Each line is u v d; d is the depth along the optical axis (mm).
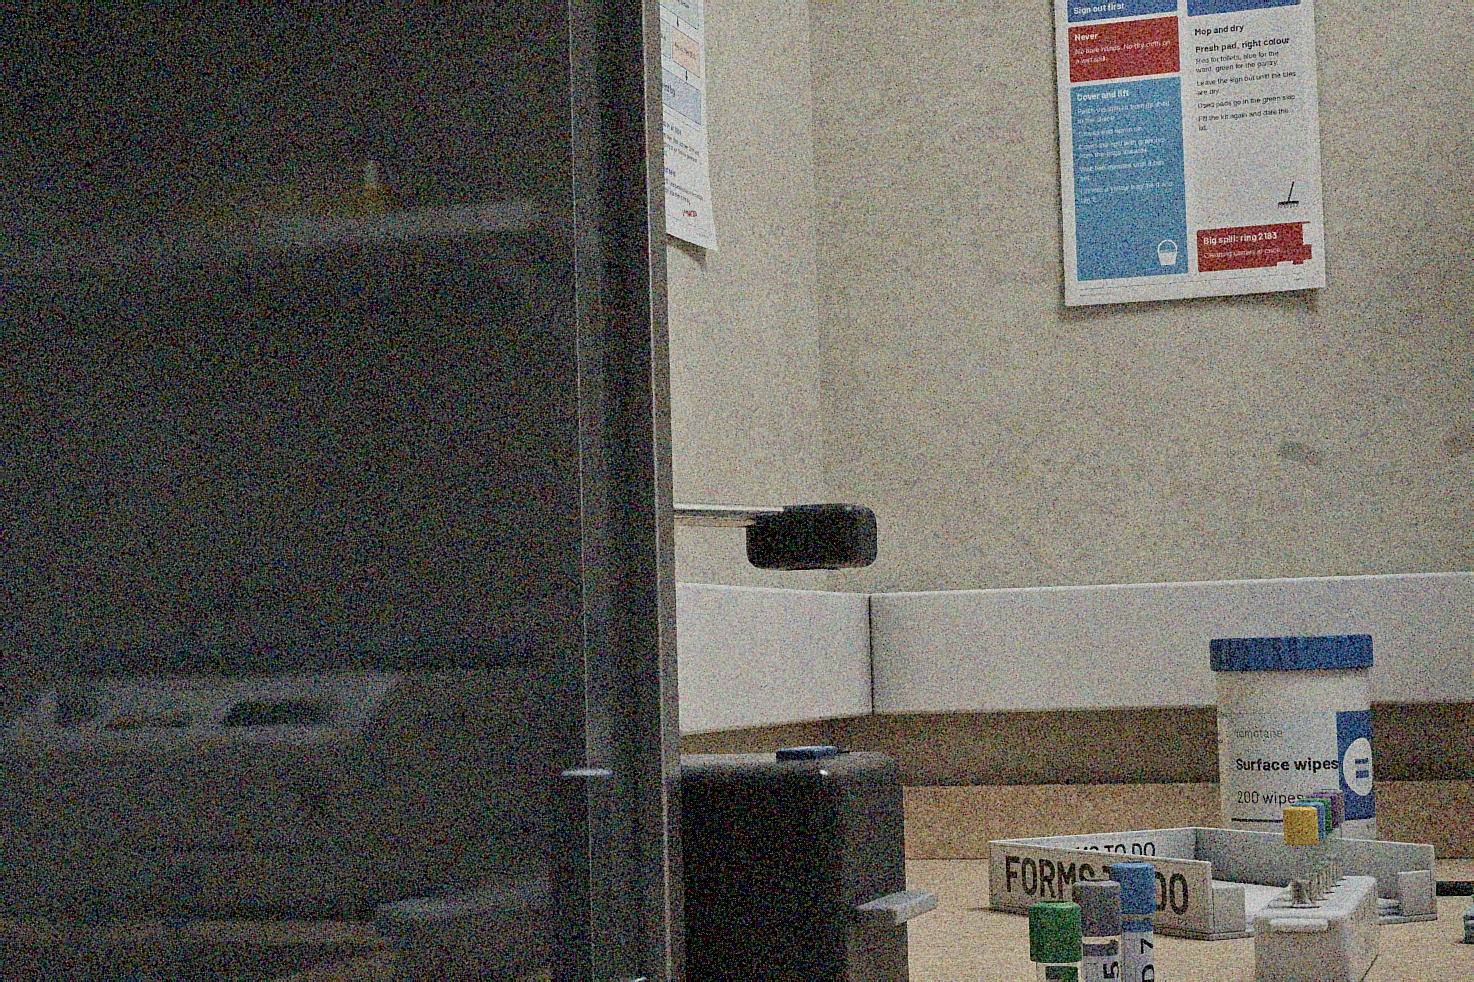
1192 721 2016
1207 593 1968
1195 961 1339
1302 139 2009
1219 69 2033
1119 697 1986
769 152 2027
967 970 1328
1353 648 1802
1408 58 1990
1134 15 2059
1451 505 1961
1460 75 1977
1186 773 2015
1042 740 2054
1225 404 2022
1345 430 1990
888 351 2115
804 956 1022
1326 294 2001
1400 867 1528
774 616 1814
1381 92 1996
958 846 2049
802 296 2096
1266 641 1796
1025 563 2067
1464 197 1971
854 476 2118
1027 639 2012
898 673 2045
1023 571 2067
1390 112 1993
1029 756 2057
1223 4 2035
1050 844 1658
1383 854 1542
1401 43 1993
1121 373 2050
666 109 1781
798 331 2080
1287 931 1166
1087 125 2066
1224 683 1831
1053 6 2086
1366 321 1989
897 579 2101
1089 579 2049
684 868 1041
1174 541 2029
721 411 1879
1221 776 1841
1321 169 2008
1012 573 2070
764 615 1792
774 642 1811
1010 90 2094
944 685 2032
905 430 2106
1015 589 2019
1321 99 2011
